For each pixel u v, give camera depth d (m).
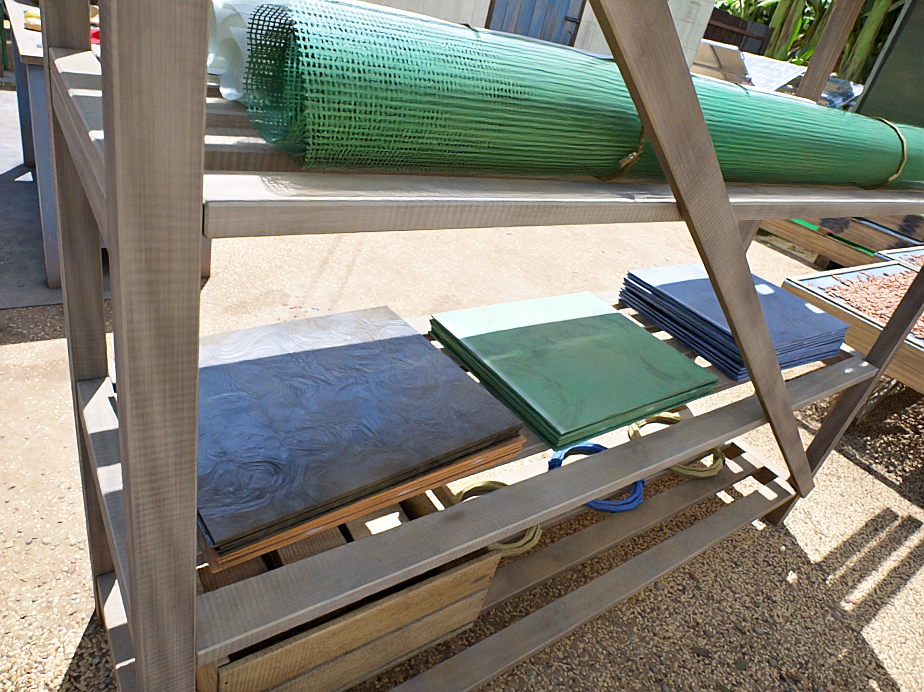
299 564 0.649
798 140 0.750
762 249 4.343
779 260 4.187
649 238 3.953
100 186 0.392
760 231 4.813
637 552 1.520
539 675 1.179
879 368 1.463
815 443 1.606
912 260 3.091
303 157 0.476
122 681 0.880
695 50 6.293
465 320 1.128
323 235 2.847
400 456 0.745
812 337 1.332
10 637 1.027
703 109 0.645
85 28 0.631
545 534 1.509
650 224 4.260
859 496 1.932
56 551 1.185
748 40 11.817
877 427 2.367
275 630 0.592
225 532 0.595
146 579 0.457
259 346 0.883
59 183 0.691
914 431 2.405
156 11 0.279
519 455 0.903
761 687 1.254
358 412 0.800
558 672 1.193
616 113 0.544
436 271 2.763
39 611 1.077
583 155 0.544
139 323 0.352
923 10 4.570
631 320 1.295
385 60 0.404
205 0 0.287
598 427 0.954
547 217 0.506
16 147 2.991
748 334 0.832
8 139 3.064
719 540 1.428
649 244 3.837
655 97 0.477
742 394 2.366
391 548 0.694
